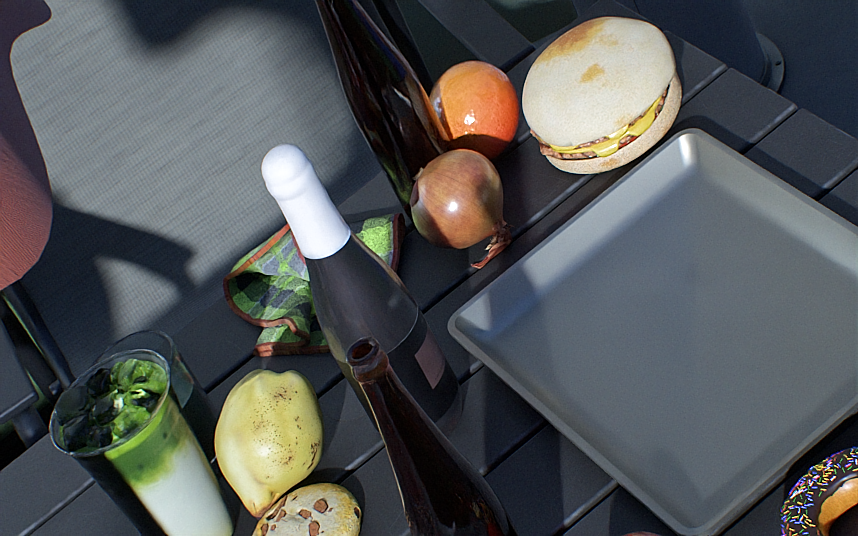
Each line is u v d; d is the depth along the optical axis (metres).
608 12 2.006
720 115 1.837
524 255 1.815
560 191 1.854
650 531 1.548
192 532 1.687
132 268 2.585
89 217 2.561
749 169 1.736
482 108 1.874
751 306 1.662
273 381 1.698
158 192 2.578
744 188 1.747
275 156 1.569
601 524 1.572
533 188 1.872
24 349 2.651
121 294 2.578
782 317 1.640
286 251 1.894
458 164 1.797
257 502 1.705
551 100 1.830
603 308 1.729
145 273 2.584
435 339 1.681
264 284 1.926
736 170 1.751
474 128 1.876
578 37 1.857
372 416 1.685
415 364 1.653
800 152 1.763
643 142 1.830
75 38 2.506
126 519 1.790
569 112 1.819
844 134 1.756
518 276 1.768
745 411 1.589
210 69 2.560
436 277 1.843
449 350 1.771
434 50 3.193
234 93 2.575
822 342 1.605
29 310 2.557
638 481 1.571
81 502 1.829
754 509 1.523
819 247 1.672
